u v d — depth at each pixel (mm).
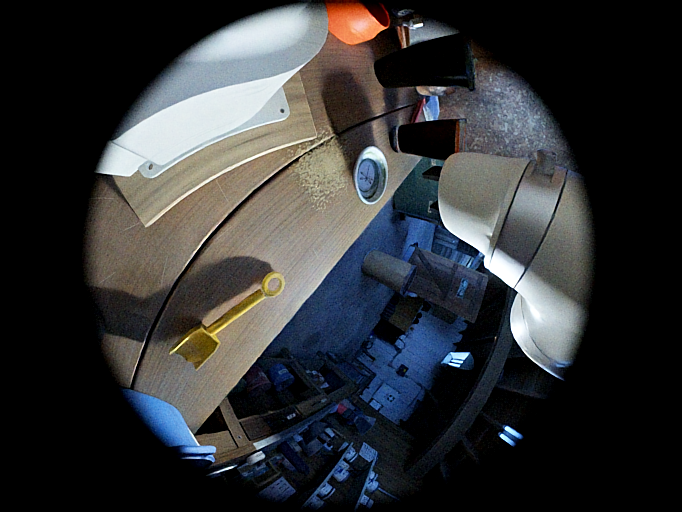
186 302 107
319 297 1618
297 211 174
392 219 2229
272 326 211
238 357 177
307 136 123
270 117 87
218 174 86
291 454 393
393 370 3610
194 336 116
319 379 1645
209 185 95
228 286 141
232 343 163
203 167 75
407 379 3296
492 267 61
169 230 80
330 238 234
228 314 138
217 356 148
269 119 88
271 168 130
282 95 82
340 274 1744
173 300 95
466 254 5555
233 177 107
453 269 2710
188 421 106
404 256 3382
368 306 2940
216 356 147
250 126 81
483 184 55
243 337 175
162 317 86
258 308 181
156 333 81
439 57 69
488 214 57
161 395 75
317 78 104
